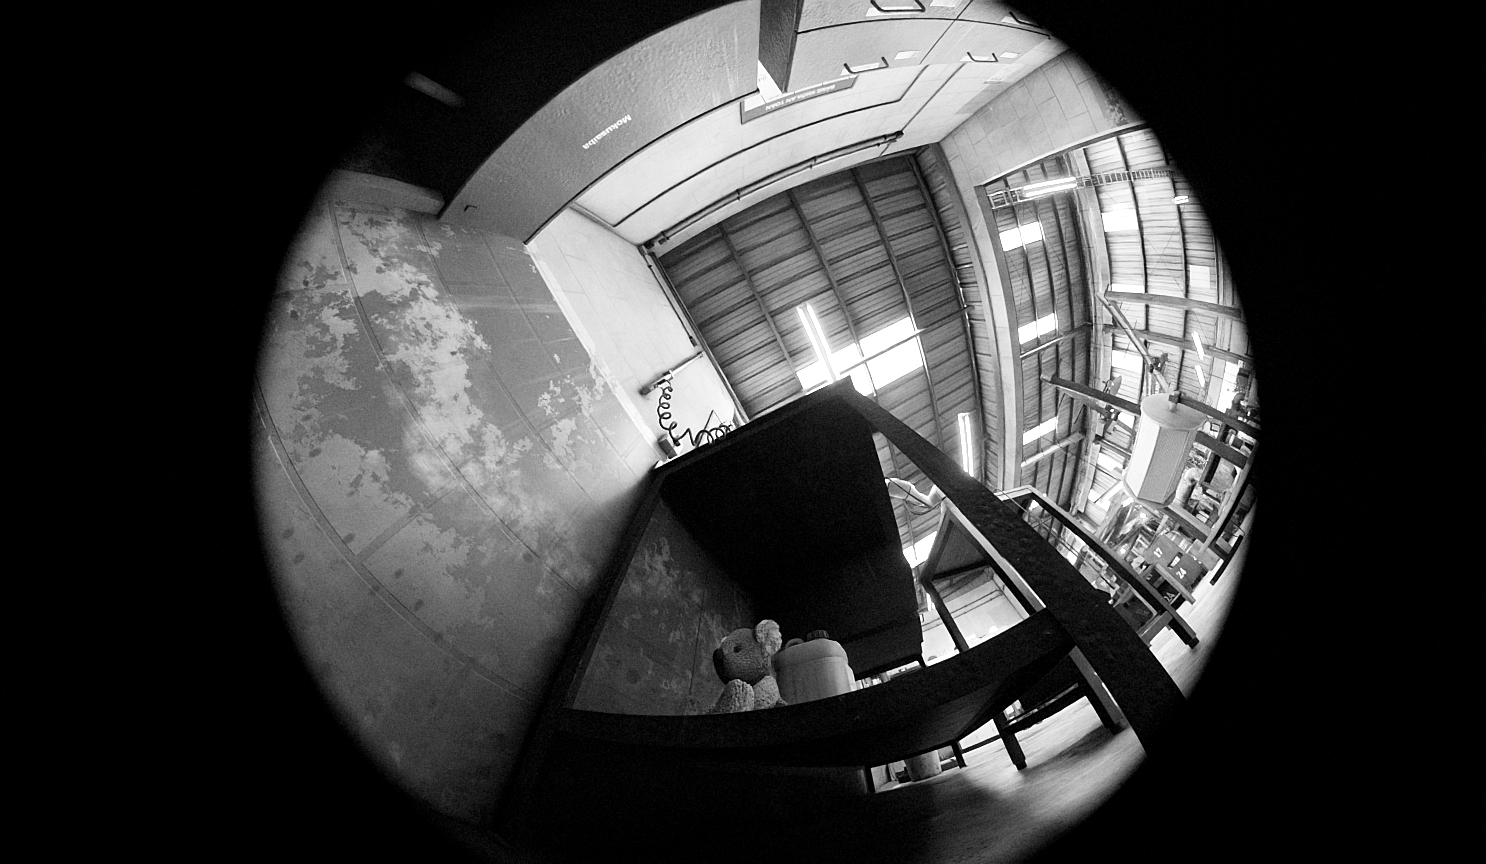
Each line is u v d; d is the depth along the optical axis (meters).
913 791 0.622
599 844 0.152
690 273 2.514
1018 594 0.478
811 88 0.793
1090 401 3.735
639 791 0.270
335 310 0.143
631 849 0.171
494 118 0.207
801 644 0.586
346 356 0.165
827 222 2.430
